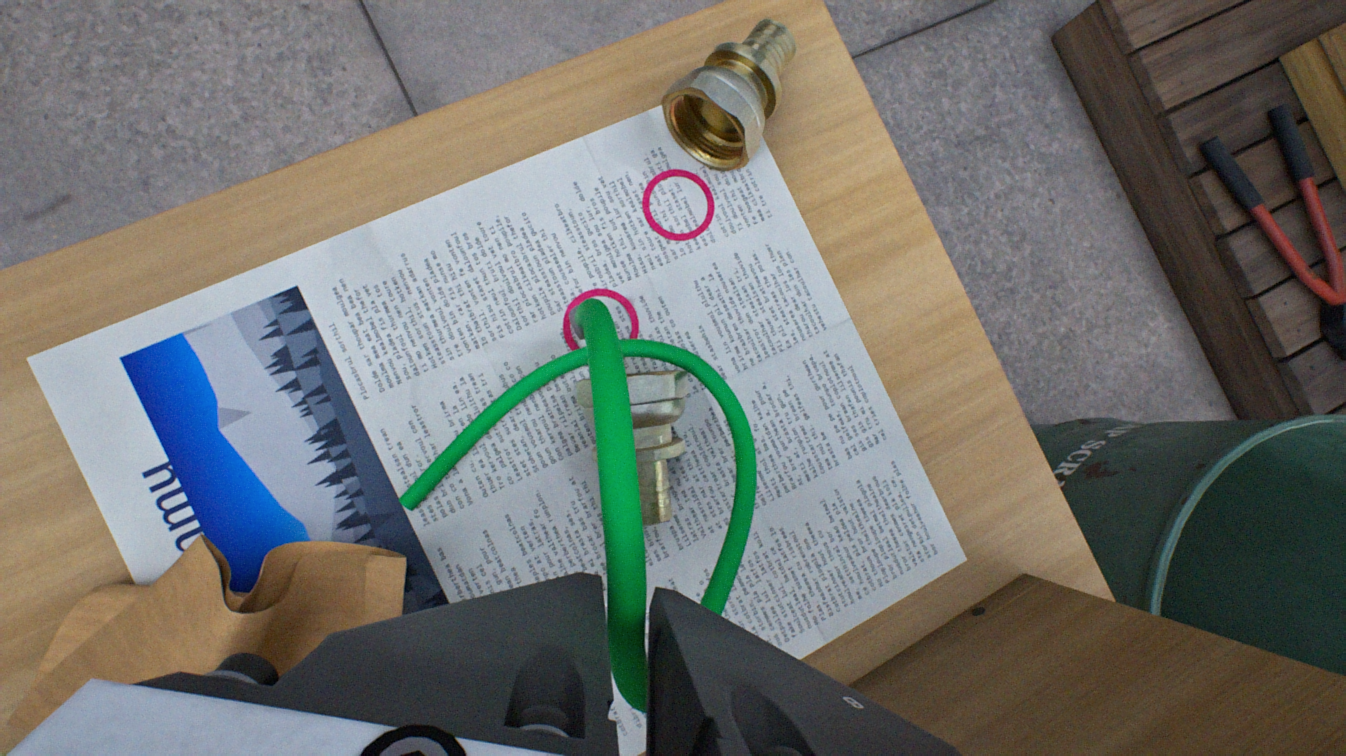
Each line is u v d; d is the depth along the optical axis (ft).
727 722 0.221
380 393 0.763
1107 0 3.348
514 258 0.801
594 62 0.839
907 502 0.855
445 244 0.789
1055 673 0.668
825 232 0.869
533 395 0.791
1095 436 2.353
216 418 0.733
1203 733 0.528
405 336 0.773
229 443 0.733
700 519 0.810
